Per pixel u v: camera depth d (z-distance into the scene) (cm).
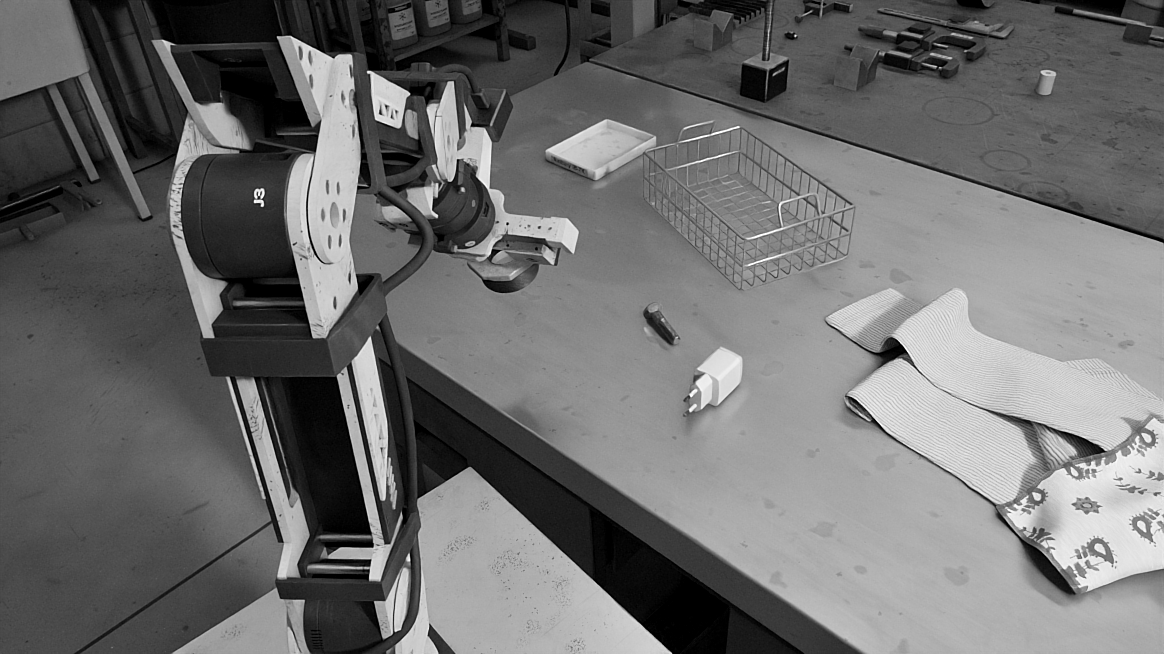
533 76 381.5
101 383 234.6
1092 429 76.8
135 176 327.0
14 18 247.8
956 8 167.9
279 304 42.4
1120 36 153.3
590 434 84.2
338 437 50.5
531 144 132.3
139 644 172.1
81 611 178.7
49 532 195.4
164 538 192.4
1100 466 74.5
